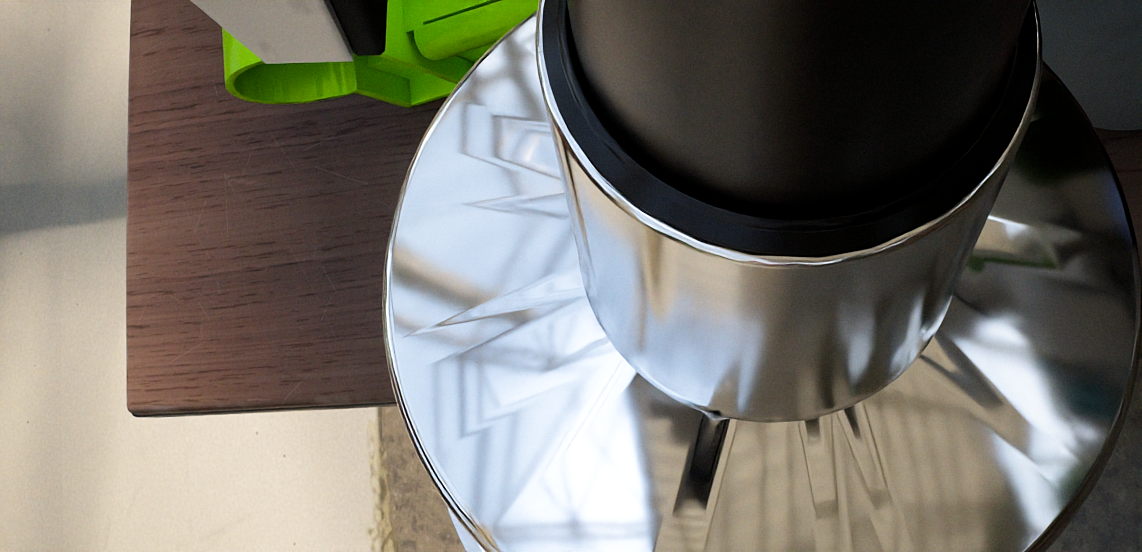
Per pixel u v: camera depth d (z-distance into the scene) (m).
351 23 0.091
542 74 0.127
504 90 0.191
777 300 0.128
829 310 0.131
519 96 0.190
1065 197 0.180
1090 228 0.179
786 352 0.143
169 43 0.677
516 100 0.189
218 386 0.644
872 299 0.131
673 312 0.140
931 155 0.115
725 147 0.110
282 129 0.637
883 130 0.106
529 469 0.175
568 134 0.125
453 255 0.184
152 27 0.683
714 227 0.120
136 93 0.685
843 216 0.118
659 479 0.170
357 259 0.611
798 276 0.123
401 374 0.183
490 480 0.176
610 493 0.172
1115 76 0.378
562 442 0.173
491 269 0.181
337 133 0.622
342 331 0.612
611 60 0.110
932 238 0.122
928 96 0.104
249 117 0.648
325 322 0.617
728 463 0.168
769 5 0.089
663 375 0.163
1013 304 0.173
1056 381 0.173
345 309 0.612
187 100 0.668
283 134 0.637
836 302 0.130
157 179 0.673
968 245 0.137
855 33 0.092
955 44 0.098
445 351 0.181
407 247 0.187
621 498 0.171
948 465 0.169
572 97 0.125
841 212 0.119
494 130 0.188
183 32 0.673
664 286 0.135
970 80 0.106
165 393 0.660
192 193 0.661
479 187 0.185
